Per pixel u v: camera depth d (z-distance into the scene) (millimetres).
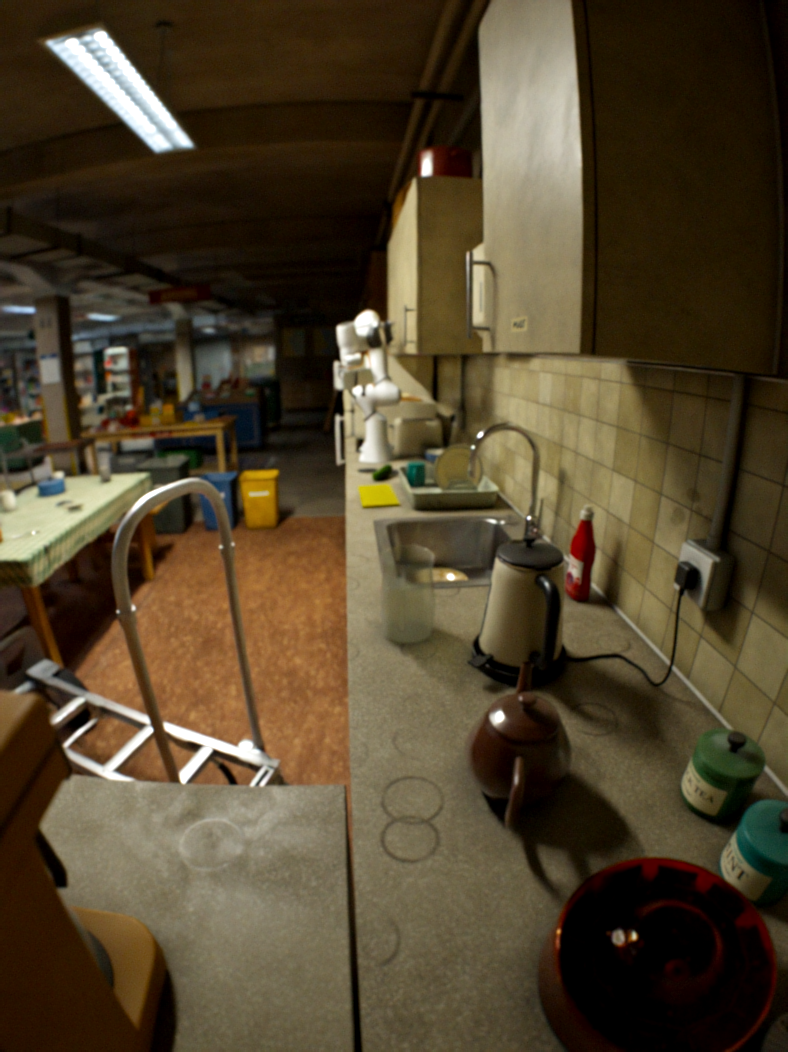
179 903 441
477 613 1087
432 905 457
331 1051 303
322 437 8922
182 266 8221
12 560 1749
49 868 356
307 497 5245
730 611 697
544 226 606
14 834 213
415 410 2831
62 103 2192
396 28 1935
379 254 5489
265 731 1952
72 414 6393
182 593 3132
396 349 2679
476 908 451
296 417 11858
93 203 4186
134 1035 262
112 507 2594
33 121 2298
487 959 392
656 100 447
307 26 1884
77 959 233
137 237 5595
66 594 3055
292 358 13059
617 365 1024
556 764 553
